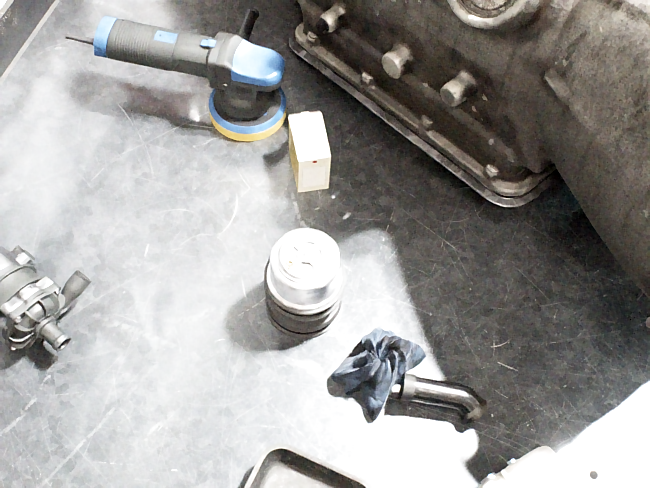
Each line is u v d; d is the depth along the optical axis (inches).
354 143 43.33
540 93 32.54
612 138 28.79
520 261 40.14
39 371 36.82
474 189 38.67
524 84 33.15
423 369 37.31
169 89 44.78
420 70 38.25
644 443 35.90
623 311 38.97
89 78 45.01
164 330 37.93
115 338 37.68
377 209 41.38
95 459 34.99
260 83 40.46
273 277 35.01
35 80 44.86
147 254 39.82
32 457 34.96
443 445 35.64
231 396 36.48
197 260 39.73
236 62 40.37
